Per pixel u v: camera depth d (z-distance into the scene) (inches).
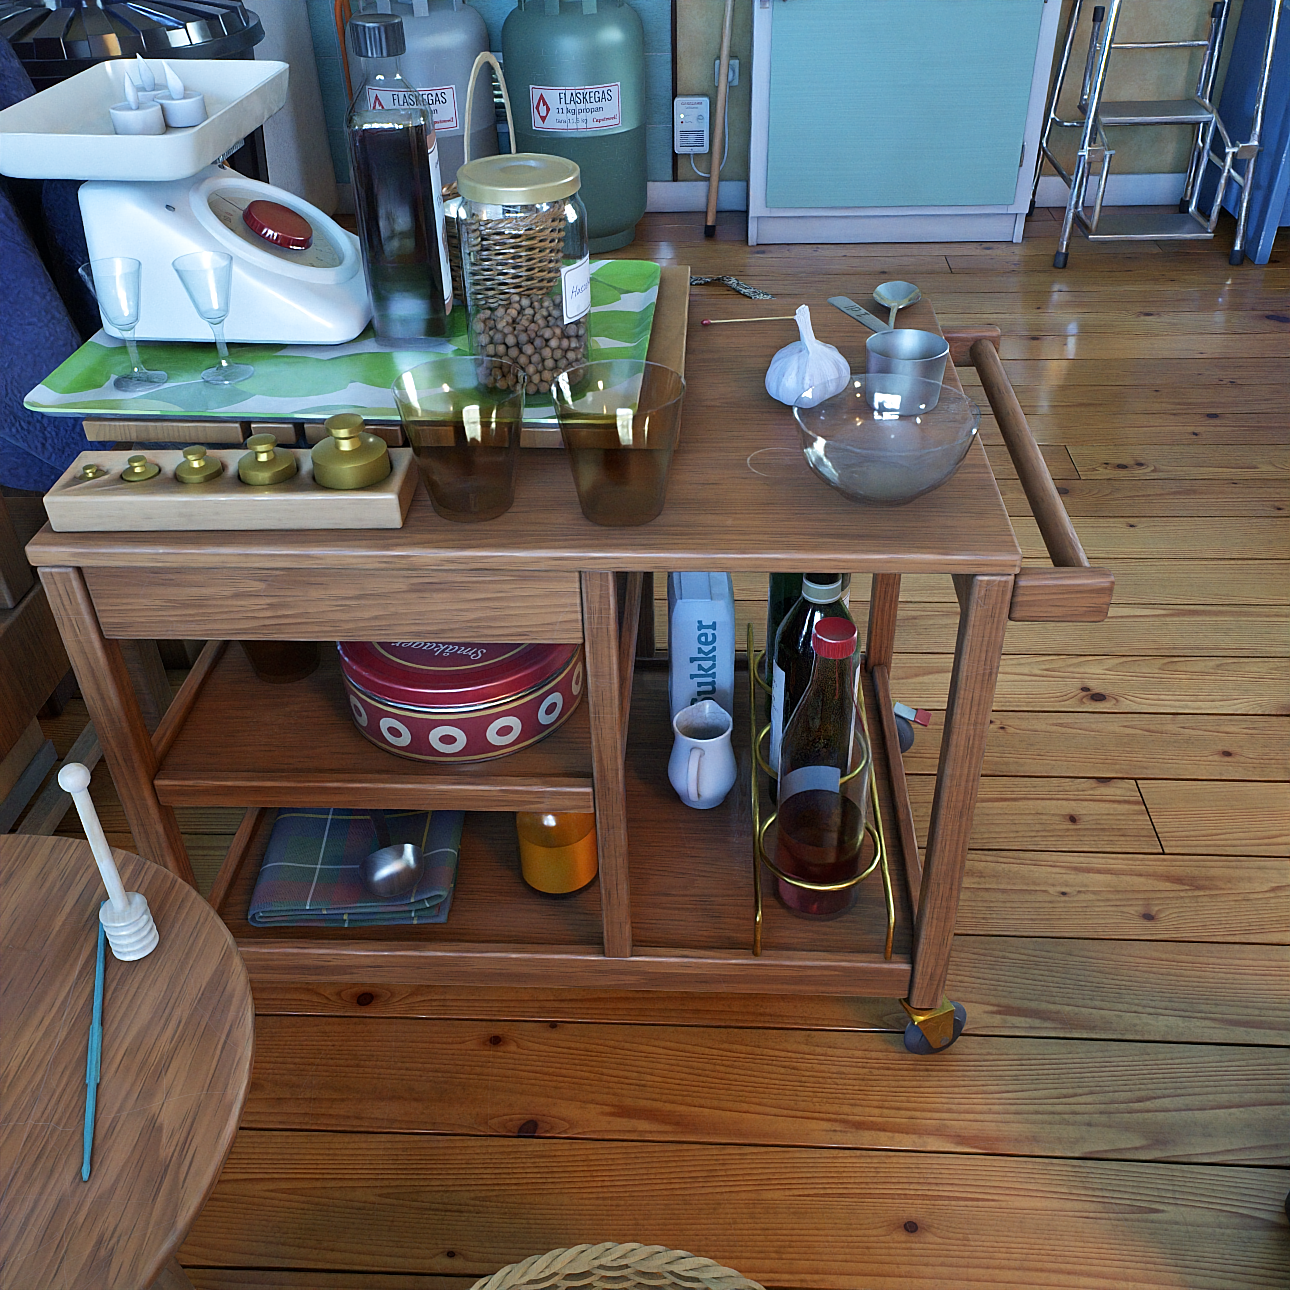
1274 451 77.45
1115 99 112.90
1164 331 93.22
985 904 48.17
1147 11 108.83
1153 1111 40.88
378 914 41.96
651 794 46.95
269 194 41.23
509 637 33.00
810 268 106.41
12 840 25.67
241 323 38.26
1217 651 60.96
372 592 32.41
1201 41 104.25
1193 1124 40.48
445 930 41.81
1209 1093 41.38
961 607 32.41
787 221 110.53
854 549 30.76
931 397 36.55
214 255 37.44
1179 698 58.08
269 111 39.97
